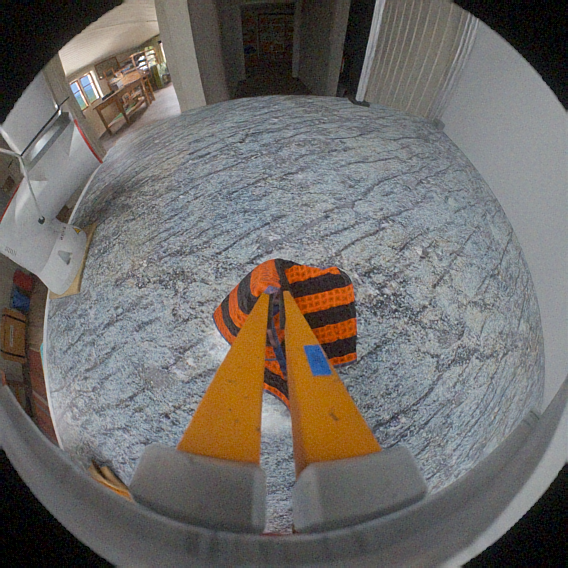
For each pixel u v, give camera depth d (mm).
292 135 348
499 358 204
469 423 172
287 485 159
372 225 273
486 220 305
